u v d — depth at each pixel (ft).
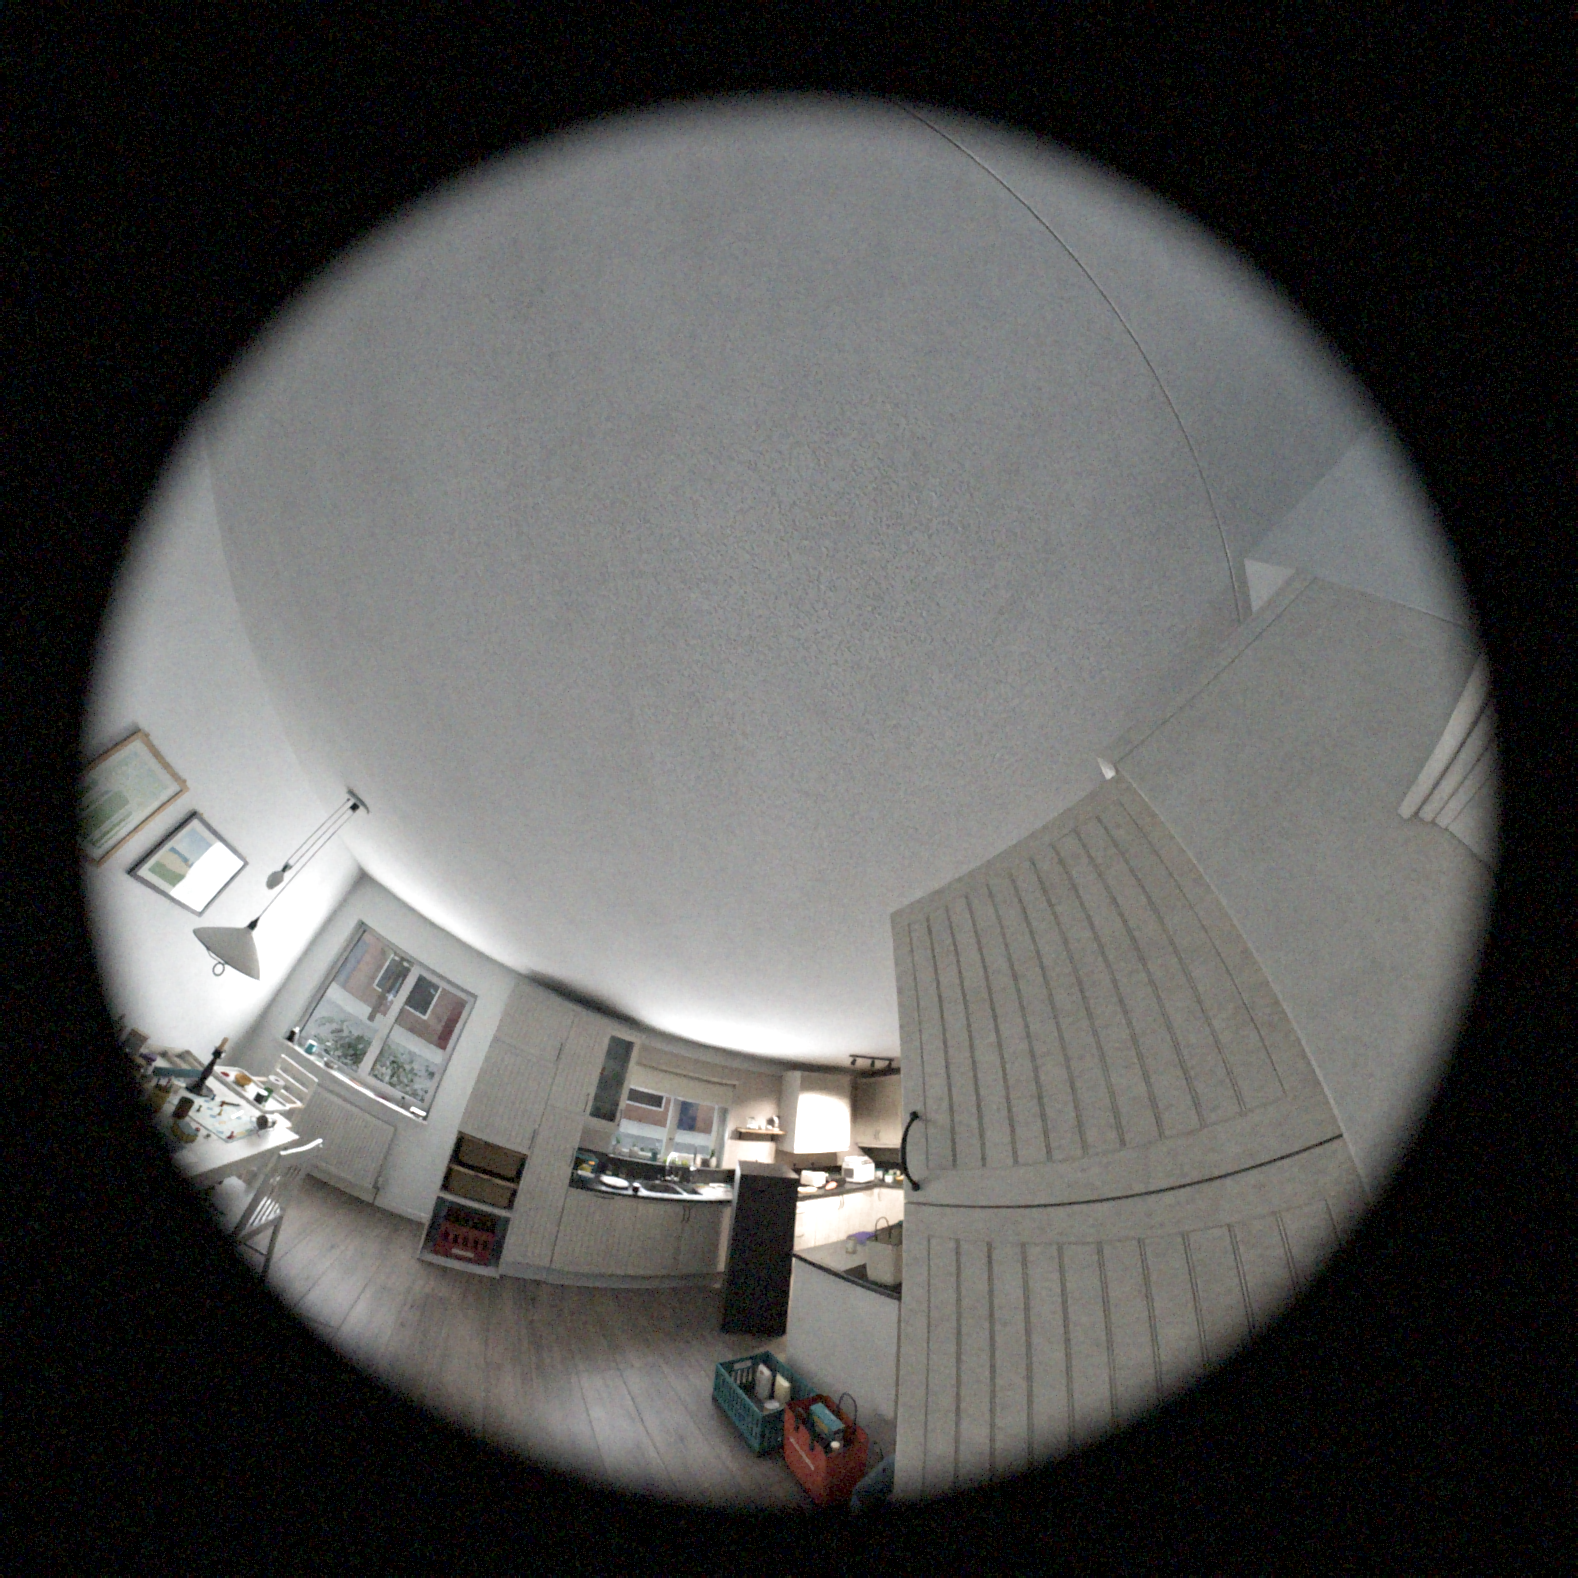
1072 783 2.266
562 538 1.419
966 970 1.756
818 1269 2.953
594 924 4.512
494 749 2.484
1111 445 0.798
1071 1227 0.503
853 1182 9.016
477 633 1.771
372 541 1.129
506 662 1.939
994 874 1.971
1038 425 0.860
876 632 1.765
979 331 0.604
